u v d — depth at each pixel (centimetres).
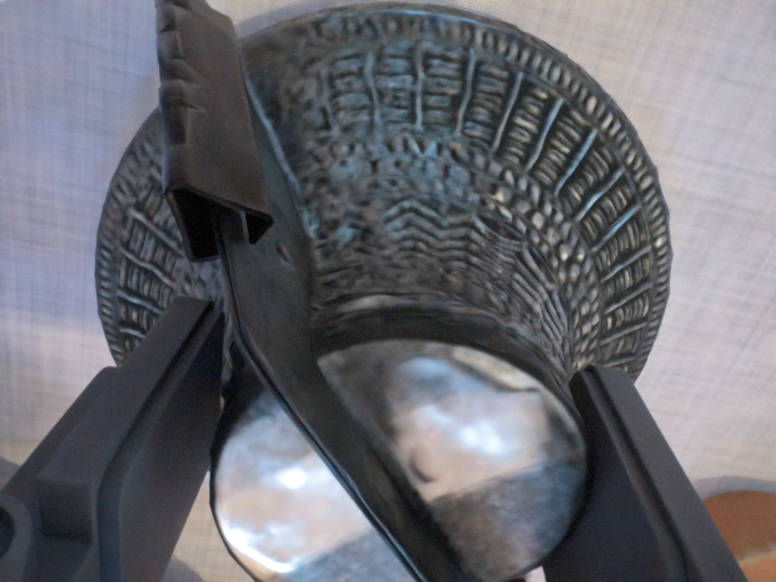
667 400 14.6
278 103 9.7
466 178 9.5
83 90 10.8
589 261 10.6
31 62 10.6
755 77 11.1
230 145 6.7
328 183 9.4
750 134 11.6
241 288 6.0
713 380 14.3
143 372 7.1
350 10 9.7
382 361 7.1
